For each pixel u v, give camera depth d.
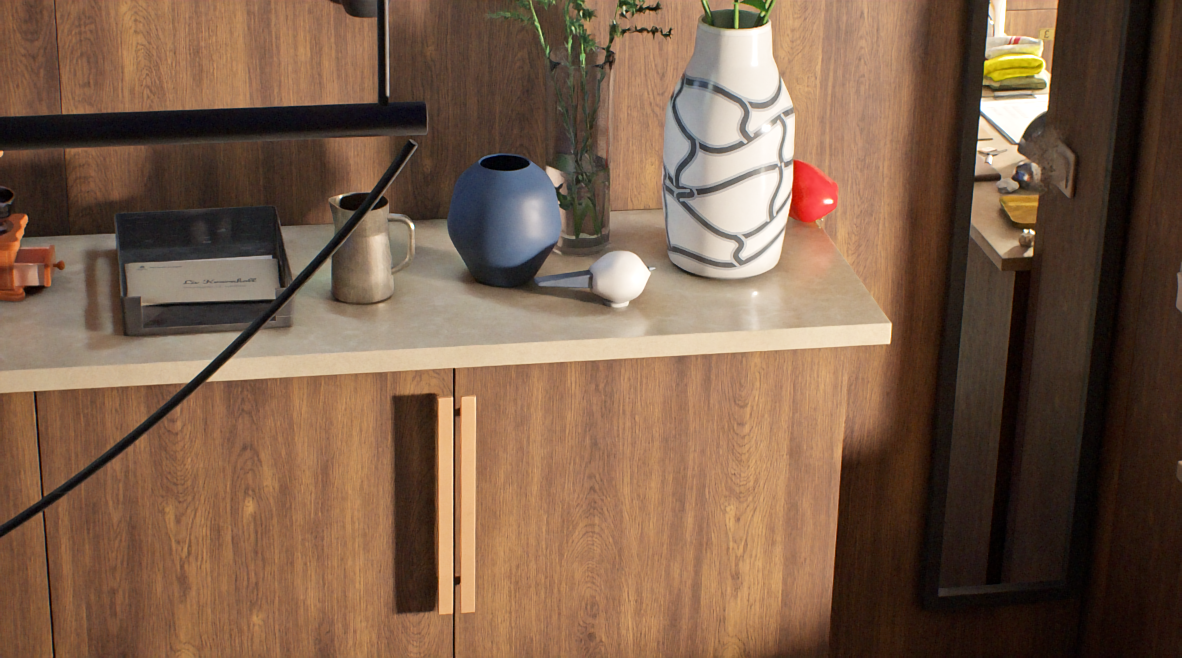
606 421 3.856
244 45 4.036
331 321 3.813
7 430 3.686
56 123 1.169
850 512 4.585
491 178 3.871
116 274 3.961
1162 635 4.379
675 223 3.973
